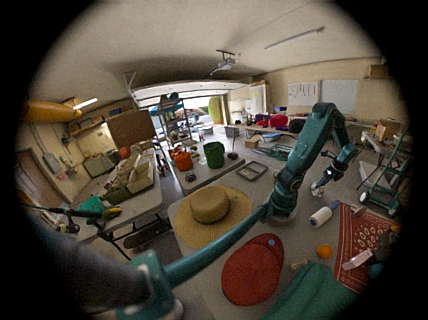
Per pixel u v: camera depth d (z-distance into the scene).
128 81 2.038
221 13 0.741
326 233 0.236
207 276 0.229
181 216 0.456
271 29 1.012
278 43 1.376
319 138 0.191
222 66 2.076
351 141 1.987
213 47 1.628
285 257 0.230
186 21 0.815
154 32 0.859
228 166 0.815
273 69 3.080
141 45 1.024
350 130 1.921
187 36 1.151
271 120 1.772
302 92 2.805
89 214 0.341
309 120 0.220
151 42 1.046
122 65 1.302
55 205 1.122
